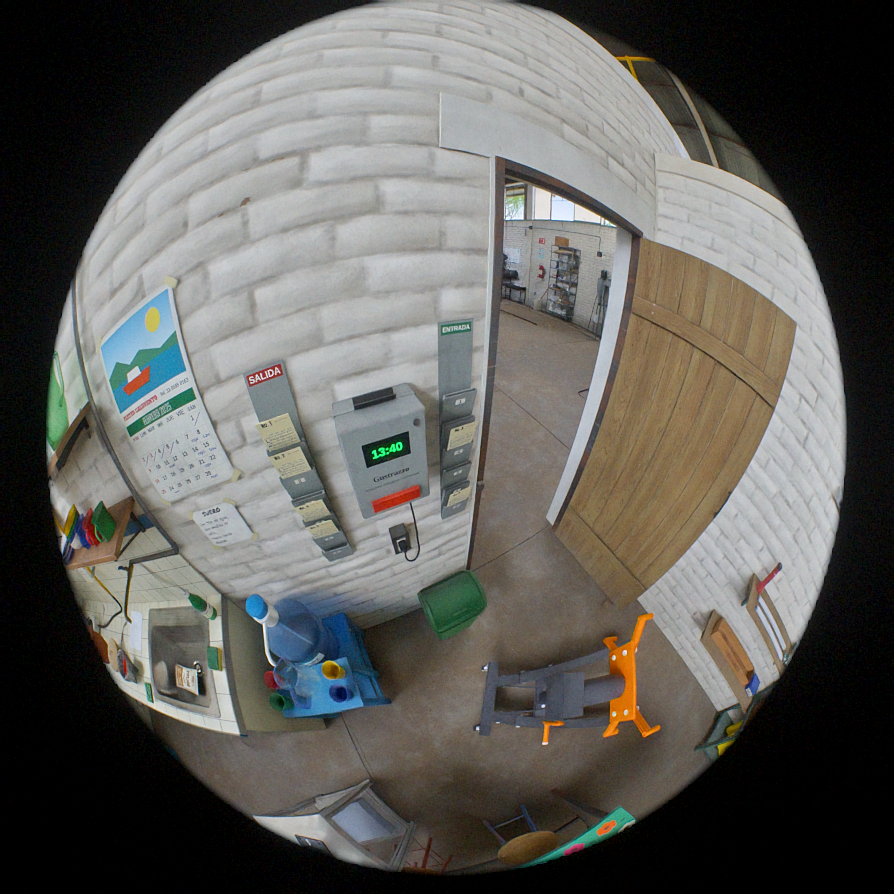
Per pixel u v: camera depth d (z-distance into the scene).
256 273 0.353
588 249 5.777
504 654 1.271
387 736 0.835
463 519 1.133
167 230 0.164
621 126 0.366
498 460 2.632
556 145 0.414
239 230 0.284
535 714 0.851
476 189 0.452
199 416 0.409
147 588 0.417
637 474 1.139
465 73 0.218
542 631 1.363
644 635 1.148
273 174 0.252
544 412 3.310
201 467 0.460
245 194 0.245
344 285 0.464
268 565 0.742
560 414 3.281
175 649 0.430
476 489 1.045
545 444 2.818
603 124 0.368
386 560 1.043
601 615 1.369
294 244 0.364
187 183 0.132
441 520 1.056
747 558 0.543
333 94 0.180
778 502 0.378
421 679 1.155
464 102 0.286
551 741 0.750
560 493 1.855
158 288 0.216
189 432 0.406
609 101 0.279
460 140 0.358
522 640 1.332
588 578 1.615
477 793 0.514
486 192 0.463
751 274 0.338
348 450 0.524
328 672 0.690
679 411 0.841
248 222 0.287
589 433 1.475
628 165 0.500
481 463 0.969
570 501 1.686
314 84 0.137
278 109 0.146
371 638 1.343
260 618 0.589
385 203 0.403
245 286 0.357
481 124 0.339
